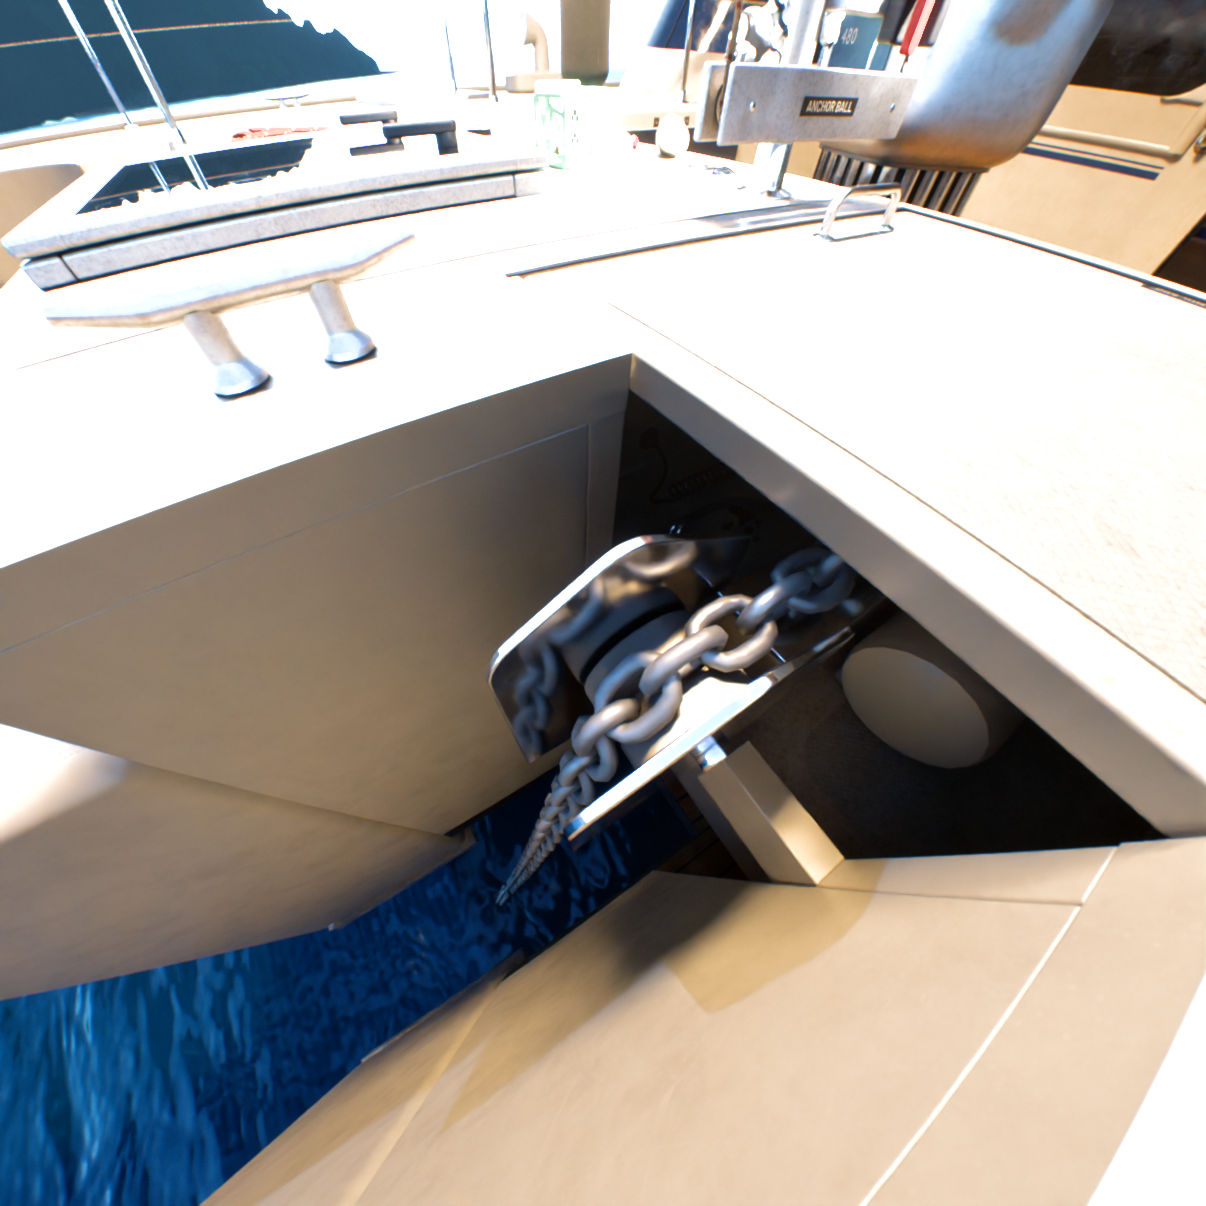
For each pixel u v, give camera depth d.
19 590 0.157
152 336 0.272
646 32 1.894
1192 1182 0.060
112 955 0.456
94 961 0.442
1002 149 0.657
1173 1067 0.069
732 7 1.740
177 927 0.498
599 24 1.235
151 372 0.240
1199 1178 0.060
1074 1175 0.064
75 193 0.432
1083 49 0.556
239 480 0.177
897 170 0.702
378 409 0.208
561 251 0.361
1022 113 0.612
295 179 0.398
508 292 0.301
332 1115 0.517
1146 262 1.351
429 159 0.448
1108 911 0.107
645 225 0.412
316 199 0.408
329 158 0.729
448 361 0.237
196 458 0.186
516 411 0.230
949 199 0.745
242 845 0.428
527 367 0.232
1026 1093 0.082
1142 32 1.119
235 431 0.199
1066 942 0.108
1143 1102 0.067
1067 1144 0.069
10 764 0.257
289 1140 0.520
